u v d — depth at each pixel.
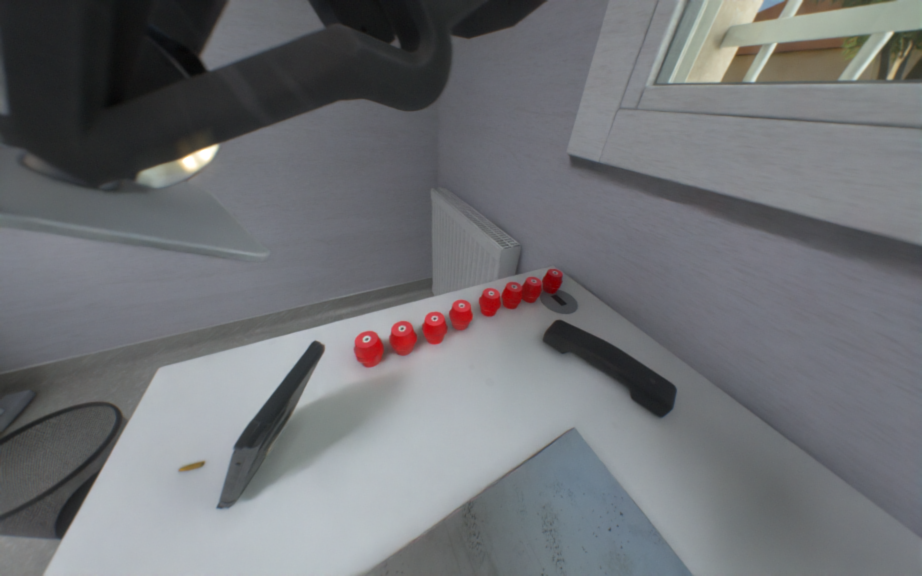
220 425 0.279
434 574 0.194
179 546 0.205
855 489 0.282
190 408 0.291
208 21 0.066
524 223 0.708
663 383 0.327
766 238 0.303
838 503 0.260
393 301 1.515
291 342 0.376
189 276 1.001
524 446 0.283
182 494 0.231
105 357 1.024
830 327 0.274
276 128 0.874
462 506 0.228
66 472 0.702
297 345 0.372
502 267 0.705
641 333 0.443
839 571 0.220
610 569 0.202
